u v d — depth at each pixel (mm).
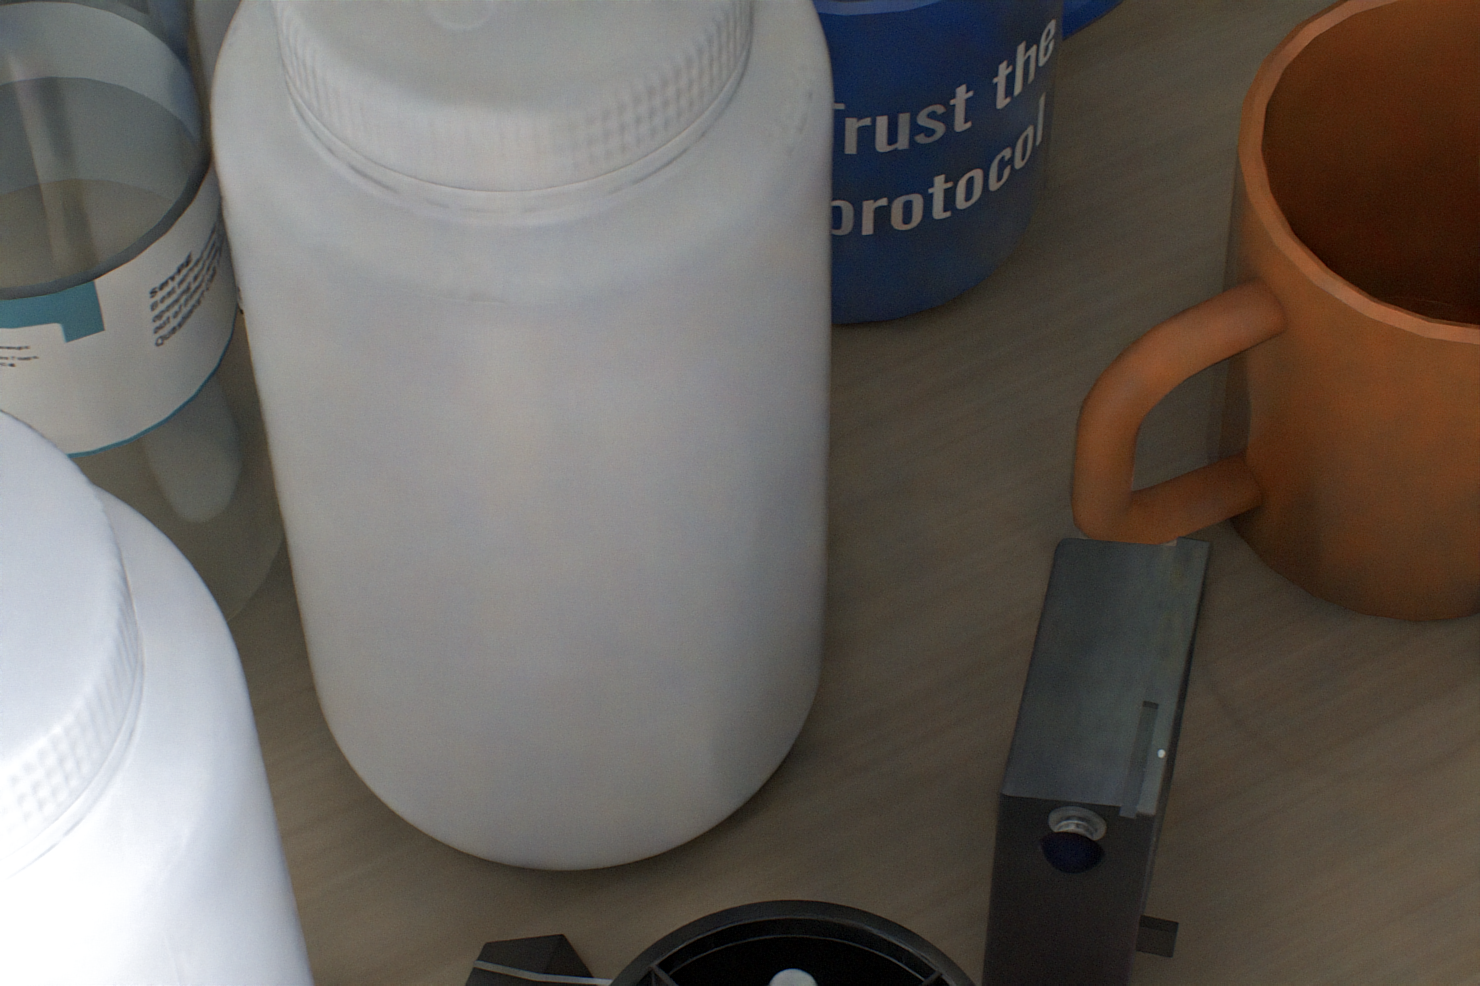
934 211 712
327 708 662
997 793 684
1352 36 673
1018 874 624
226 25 676
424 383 545
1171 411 731
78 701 463
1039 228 755
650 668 611
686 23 521
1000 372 736
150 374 635
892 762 688
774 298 557
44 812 467
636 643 604
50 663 465
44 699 462
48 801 466
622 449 560
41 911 474
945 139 697
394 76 516
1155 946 640
